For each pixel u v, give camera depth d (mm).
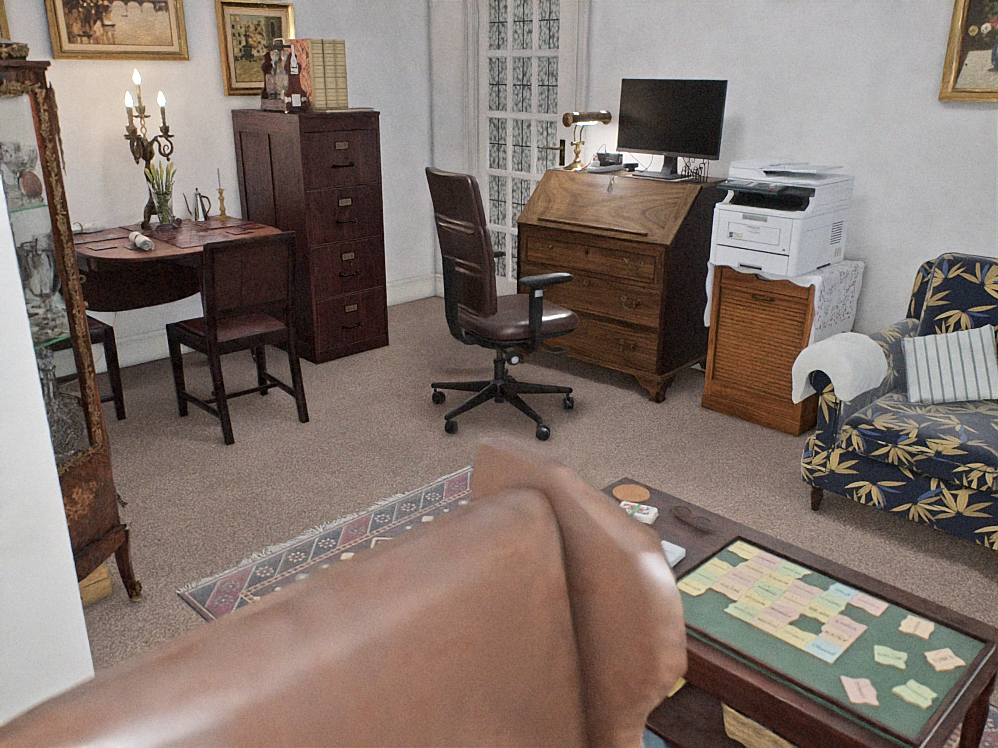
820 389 2971
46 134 2119
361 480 3378
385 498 3238
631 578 1035
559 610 1057
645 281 4045
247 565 2793
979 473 2660
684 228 3979
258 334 3726
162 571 2770
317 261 4529
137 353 4669
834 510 3161
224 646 804
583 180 4391
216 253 3432
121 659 2361
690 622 1769
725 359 3981
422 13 5468
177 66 4470
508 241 5470
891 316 3834
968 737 1817
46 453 1578
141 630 2482
